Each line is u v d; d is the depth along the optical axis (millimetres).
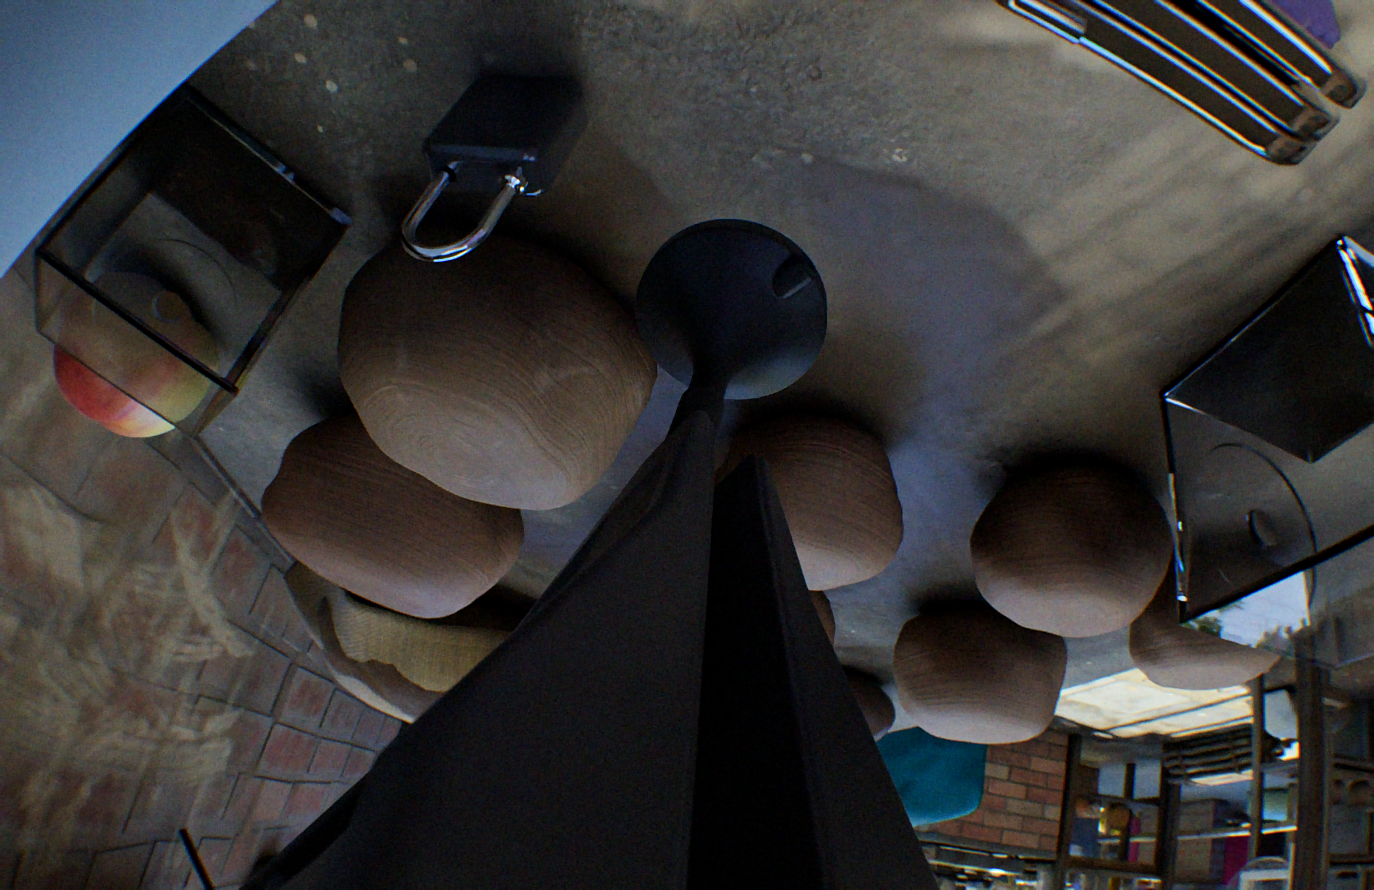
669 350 159
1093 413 214
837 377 237
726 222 147
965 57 132
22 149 54
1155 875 3207
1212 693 2519
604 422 213
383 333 188
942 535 311
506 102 156
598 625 54
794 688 68
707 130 168
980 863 3211
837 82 147
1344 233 127
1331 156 114
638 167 184
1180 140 129
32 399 334
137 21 61
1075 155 143
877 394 238
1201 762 3039
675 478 81
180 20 69
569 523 418
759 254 144
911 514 301
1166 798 3474
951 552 323
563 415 202
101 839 482
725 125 166
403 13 156
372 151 201
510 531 357
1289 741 2753
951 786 1495
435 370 184
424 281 190
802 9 134
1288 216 131
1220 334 169
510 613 591
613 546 64
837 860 52
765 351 148
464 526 325
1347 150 111
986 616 349
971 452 252
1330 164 116
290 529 316
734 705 73
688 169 180
